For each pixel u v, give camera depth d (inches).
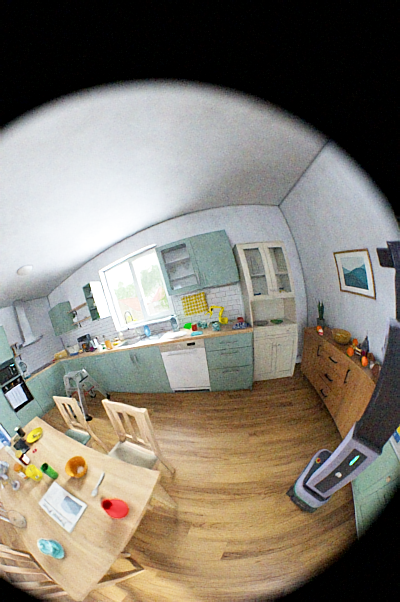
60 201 23.42
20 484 12.77
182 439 54.83
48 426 36.72
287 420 41.29
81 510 11.61
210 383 74.39
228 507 22.03
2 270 38.08
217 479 33.28
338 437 16.45
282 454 29.92
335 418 20.45
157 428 64.77
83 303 101.62
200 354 69.86
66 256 69.92
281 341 58.24
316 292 41.66
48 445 28.09
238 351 62.32
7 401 70.56
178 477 38.41
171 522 22.01
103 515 11.50
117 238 74.18
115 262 88.70
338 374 23.01
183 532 17.61
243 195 34.70
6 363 81.53
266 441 38.52
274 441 36.59
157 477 18.50
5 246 25.27
